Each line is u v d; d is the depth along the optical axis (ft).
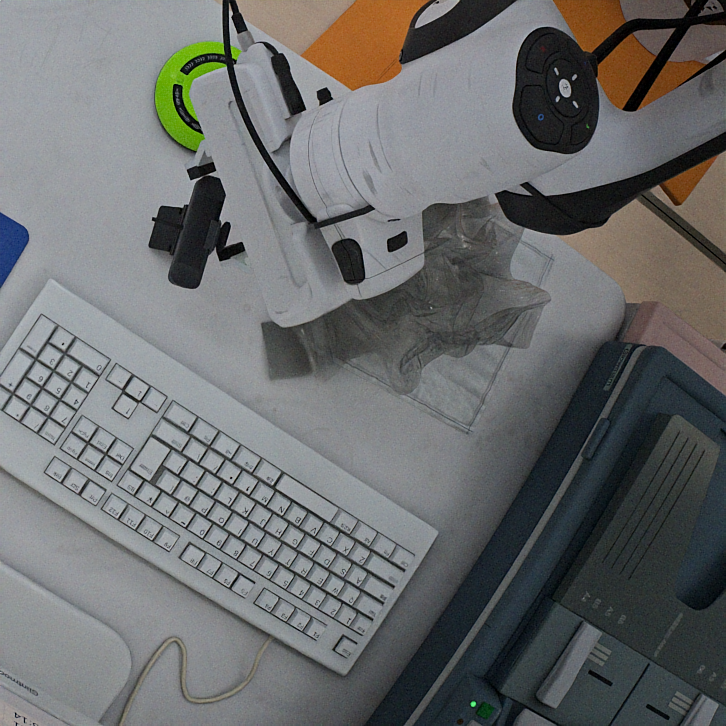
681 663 2.068
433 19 1.588
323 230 1.753
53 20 2.527
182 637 2.424
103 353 2.416
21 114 2.511
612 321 2.475
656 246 4.850
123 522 2.368
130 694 2.414
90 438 2.392
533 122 1.302
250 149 1.972
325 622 2.357
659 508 2.083
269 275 2.026
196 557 2.348
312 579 2.348
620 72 2.759
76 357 2.393
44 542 2.441
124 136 2.507
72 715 2.060
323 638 2.352
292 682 2.414
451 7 1.561
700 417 2.182
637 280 4.839
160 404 2.386
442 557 2.435
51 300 2.426
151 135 2.507
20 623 2.376
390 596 2.367
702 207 4.864
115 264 2.486
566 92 1.322
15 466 2.381
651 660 2.075
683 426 2.088
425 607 2.426
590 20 2.770
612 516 2.093
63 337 2.397
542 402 2.461
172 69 2.462
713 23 2.445
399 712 2.266
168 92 2.454
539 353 2.470
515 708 2.076
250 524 2.373
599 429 2.193
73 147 2.505
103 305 2.480
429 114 1.428
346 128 1.618
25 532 2.443
